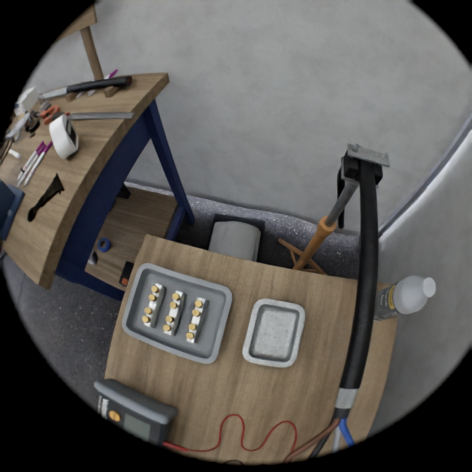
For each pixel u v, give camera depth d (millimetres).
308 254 848
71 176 386
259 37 510
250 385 350
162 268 435
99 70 567
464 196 517
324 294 448
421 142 631
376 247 326
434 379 368
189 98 742
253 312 406
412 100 525
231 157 974
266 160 943
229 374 361
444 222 620
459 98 426
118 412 231
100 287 533
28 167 392
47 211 341
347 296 444
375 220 349
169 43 552
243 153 938
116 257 967
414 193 901
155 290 399
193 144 950
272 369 369
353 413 300
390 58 448
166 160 842
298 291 451
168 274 430
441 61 370
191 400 323
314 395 335
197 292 440
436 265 616
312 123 732
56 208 346
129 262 901
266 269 474
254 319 399
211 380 352
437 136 580
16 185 374
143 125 673
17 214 331
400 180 812
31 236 310
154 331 392
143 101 525
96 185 517
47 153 426
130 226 1052
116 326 389
